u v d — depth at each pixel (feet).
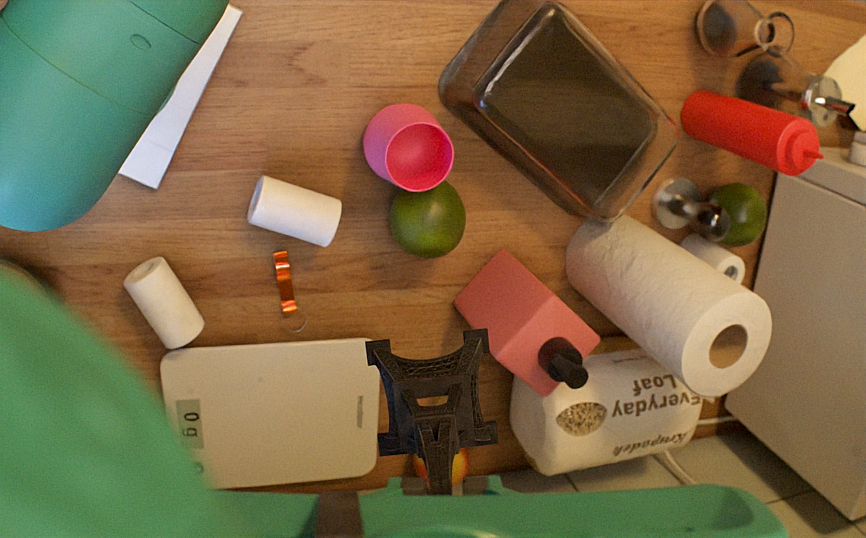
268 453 2.470
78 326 0.204
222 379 2.323
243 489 2.566
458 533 0.566
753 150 2.158
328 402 2.461
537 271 2.571
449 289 2.500
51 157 1.013
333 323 2.427
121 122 1.064
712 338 1.933
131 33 0.987
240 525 0.224
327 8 2.060
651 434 2.460
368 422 2.533
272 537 0.661
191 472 0.191
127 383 0.203
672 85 2.457
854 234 2.298
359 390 2.477
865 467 2.238
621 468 2.902
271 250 2.278
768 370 2.755
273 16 2.027
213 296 2.278
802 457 2.553
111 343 2.236
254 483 2.499
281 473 2.514
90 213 2.076
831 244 2.409
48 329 0.186
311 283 2.355
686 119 2.475
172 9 1.005
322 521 0.611
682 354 1.924
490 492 0.864
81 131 1.020
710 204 2.390
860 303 2.280
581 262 2.466
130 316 2.224
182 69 1.122
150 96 1.085
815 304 2.497
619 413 2.388
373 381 2.479
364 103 2.193
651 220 2.631
